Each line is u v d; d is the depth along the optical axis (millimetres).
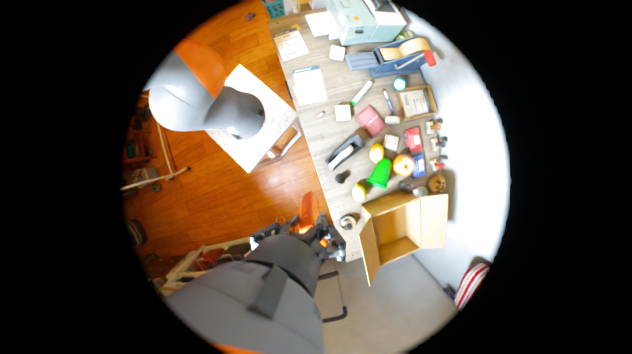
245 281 60
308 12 386
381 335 568
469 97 312
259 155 650
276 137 636
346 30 344
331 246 167
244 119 494
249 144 636
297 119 670
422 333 464
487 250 346
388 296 818
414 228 541
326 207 1524
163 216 1475
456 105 384
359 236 400
